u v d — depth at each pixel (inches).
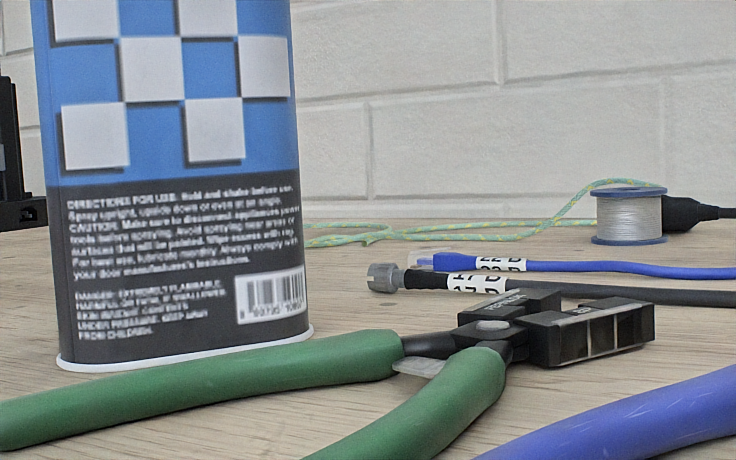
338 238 25.95
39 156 46.50
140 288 12.30
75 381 11.86
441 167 33.16
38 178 46.77
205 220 12.58
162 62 12.16
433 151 33.26
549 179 30.83
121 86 11.97
